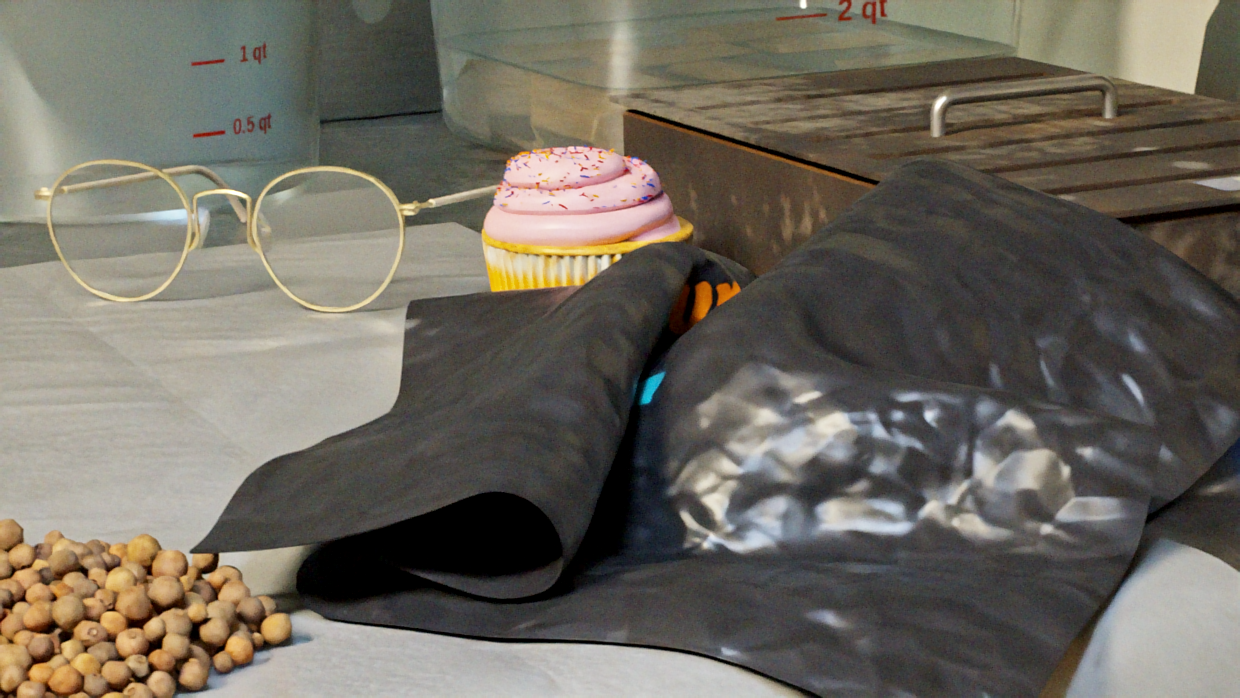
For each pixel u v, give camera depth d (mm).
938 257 783
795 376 722
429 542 689
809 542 710
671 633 646
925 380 722
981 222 801
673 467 721
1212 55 1149
